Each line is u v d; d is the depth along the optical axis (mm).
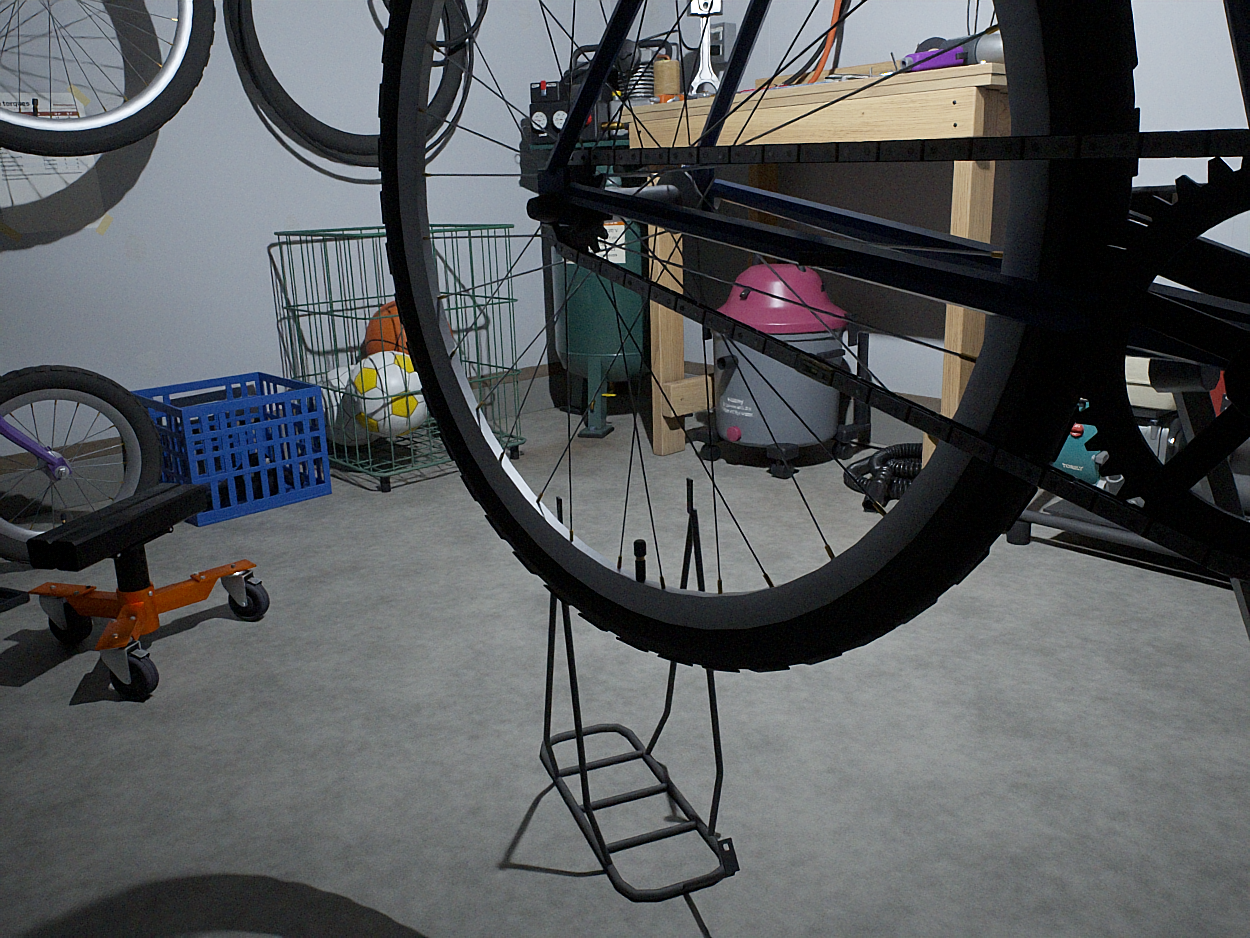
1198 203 402
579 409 3220
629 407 3310
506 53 3007
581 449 2796
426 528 2177
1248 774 1203
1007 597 1725
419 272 951
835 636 635
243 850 1121
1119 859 1061
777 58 2779
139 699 1462
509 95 3039
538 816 1164
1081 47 457
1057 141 436
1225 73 1981
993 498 534
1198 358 430
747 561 1927
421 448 2661
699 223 592
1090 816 1133
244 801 1212
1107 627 1600
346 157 2732
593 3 3186
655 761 1250
